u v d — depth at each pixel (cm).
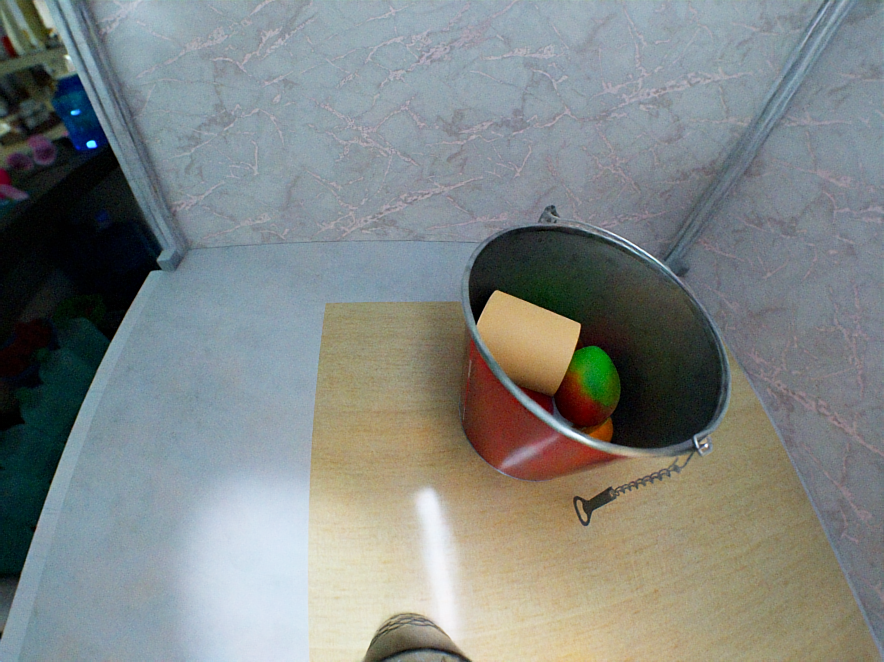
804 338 35.3
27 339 91.9
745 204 43.6
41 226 72.7
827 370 31.8
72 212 122.6
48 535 21.6
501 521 30.0
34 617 16.8
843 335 29.6
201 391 34.7
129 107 29.7
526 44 31.4
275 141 38.4
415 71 33.6
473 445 34.0
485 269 28.7
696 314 25.2
